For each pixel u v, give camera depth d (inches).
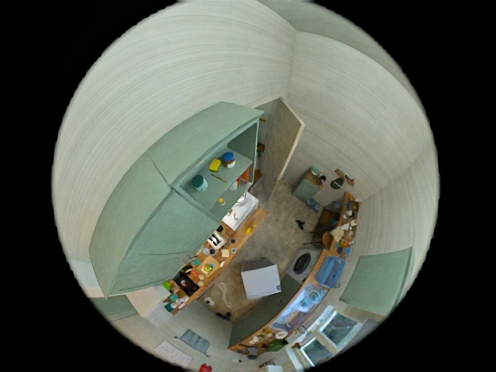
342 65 14.80
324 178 67.08
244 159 32.88
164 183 10.87
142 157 13.42
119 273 5.20
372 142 29.68
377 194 39.36
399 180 19.45
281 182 109.27
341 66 15.62
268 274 44.59
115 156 9.21
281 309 31.58
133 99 7.19
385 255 11.10
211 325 31.42
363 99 19.94
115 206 8.95
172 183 11.14
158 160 12.73
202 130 15.44
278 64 25.27
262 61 20.19
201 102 18.64
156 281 16.61
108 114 4.68
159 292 14.83
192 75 12.38
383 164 29.07
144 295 12.03
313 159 70.76
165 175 11.41
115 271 4.15
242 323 37.55
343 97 27.84
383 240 19.94
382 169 31.00
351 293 14.37
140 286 10.28
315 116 47.54
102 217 7.55
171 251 18.17
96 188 6.72
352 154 45.01
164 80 9.27
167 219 13.47
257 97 31.97
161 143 14.68
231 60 14.76
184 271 35.82
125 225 7.92
